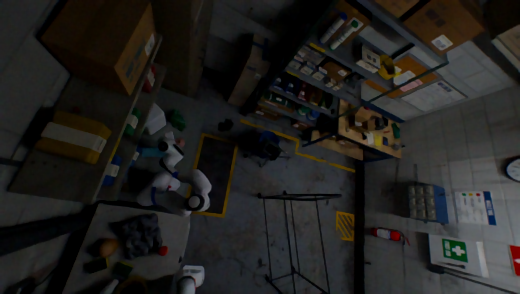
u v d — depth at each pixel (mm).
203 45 1921
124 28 783
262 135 2799
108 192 1087
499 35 1295
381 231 2817
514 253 1772
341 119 2583
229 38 2136
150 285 1305
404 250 2609
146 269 1315
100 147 837
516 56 1410
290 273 2753
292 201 3016
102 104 901
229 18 1903
